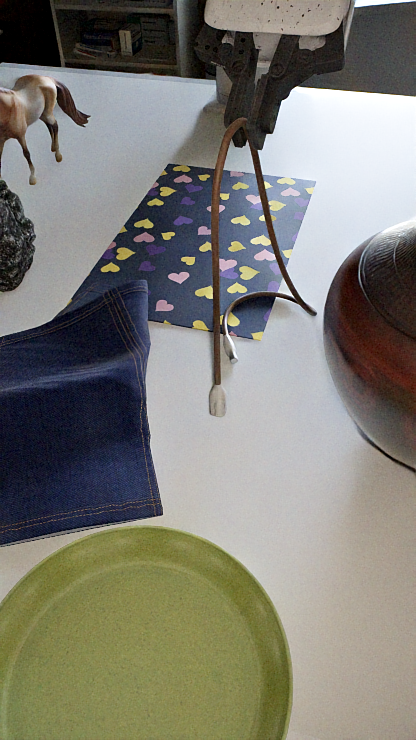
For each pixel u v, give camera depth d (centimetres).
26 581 42.8
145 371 58.7
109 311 64.1
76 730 38.0
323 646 41.8
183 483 51.5
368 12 197.6
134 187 87.5
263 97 41.2
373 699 39.3
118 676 40.3
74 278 72.4
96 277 72.1
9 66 125.0
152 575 45.2
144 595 44.1
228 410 57.1
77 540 44.7
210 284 70.6
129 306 63.8
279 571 45.7
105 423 54.8
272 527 48.3
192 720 38.3
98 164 92.8
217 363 50.7
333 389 58.6
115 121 103.7
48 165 93.0
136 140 98.3
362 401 43.1
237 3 42.0
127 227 79.7
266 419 56.2
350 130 98.8
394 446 44.4
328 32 40.7
